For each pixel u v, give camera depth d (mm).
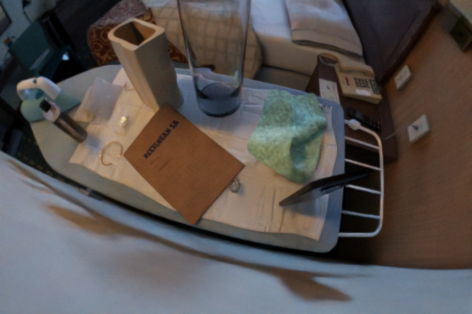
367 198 869
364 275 346
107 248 167
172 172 364
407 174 601
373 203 804
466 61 258
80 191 716
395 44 649
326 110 413
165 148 380
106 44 1100
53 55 1096
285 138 346
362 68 754
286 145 340
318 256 991
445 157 399
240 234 333
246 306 129
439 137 437
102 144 387
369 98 745
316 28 877
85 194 713
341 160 387
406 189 589
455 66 321
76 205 340
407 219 539
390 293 168
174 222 1143
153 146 378
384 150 689
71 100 398
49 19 1180
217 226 336
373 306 129
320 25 871
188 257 282
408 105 633
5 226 64
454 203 325
